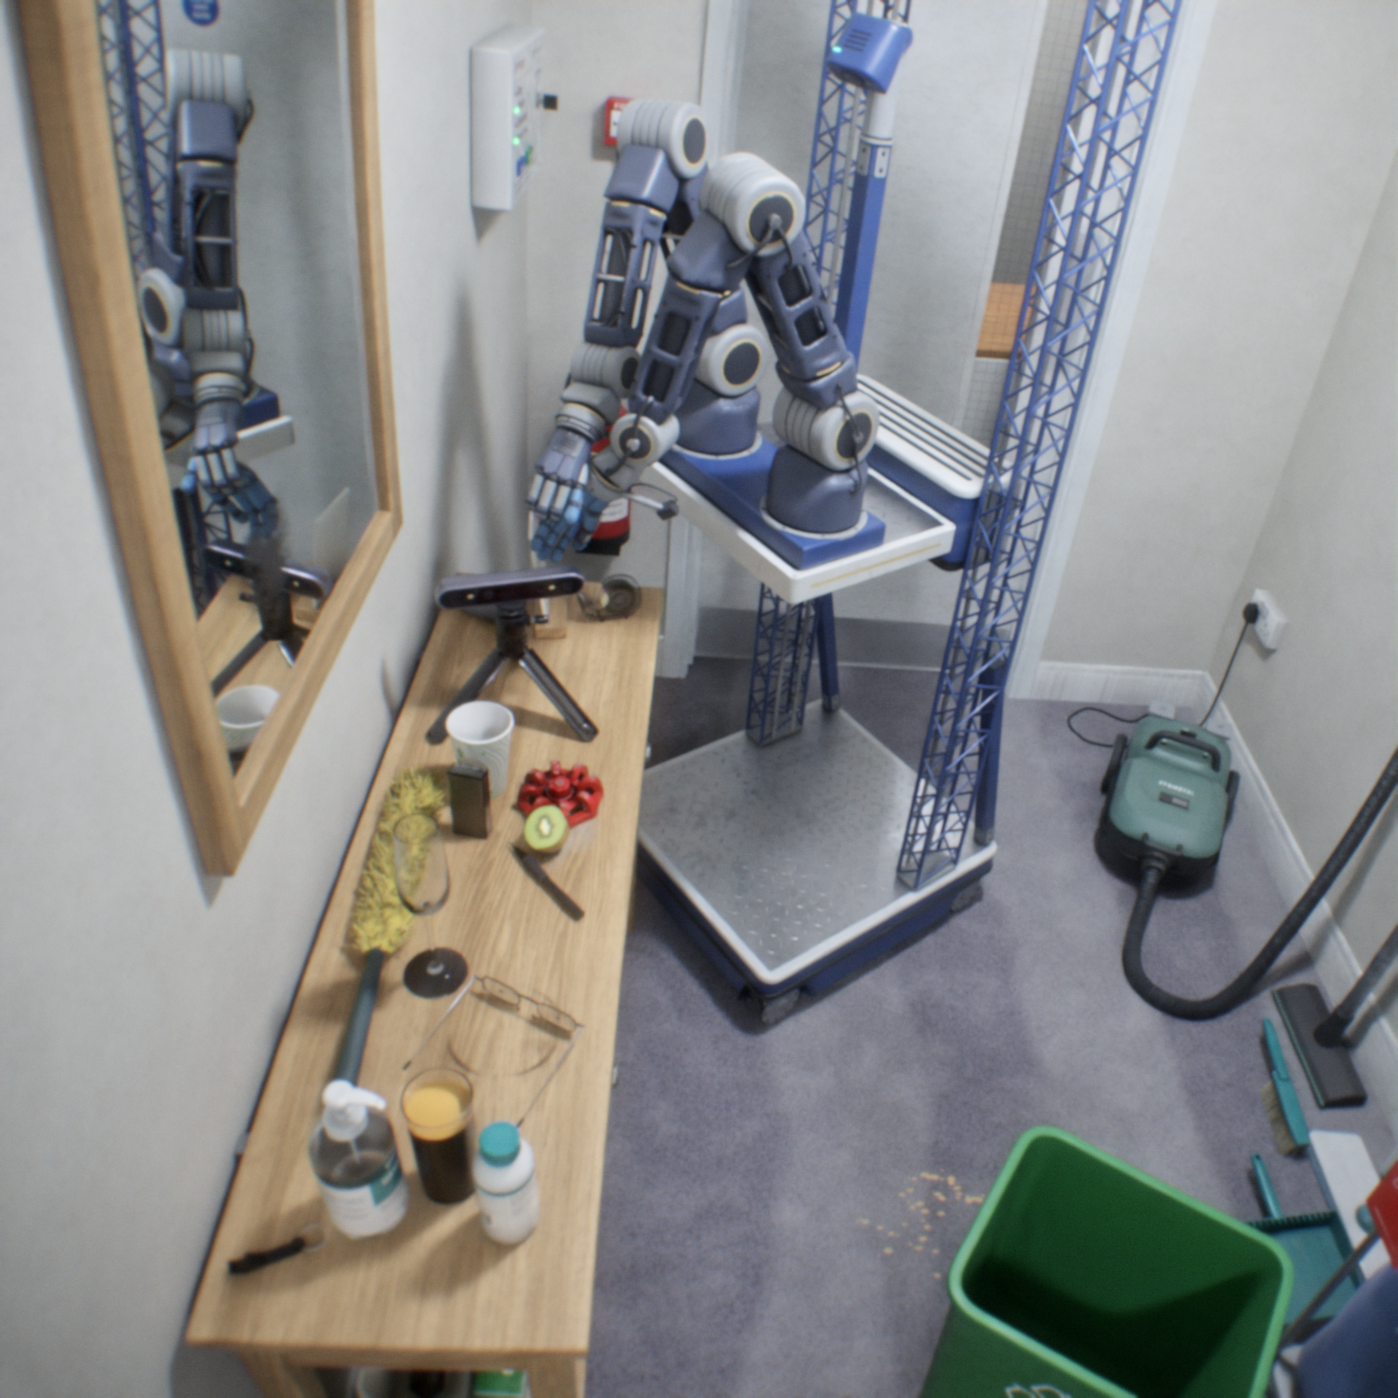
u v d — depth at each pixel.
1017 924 2.462
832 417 1.545
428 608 1.727
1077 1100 2.112
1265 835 2.776
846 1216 1.845
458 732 1.406
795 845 2.298
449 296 1.689
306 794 1.202
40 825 0.670
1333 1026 2.241
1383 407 2.433
